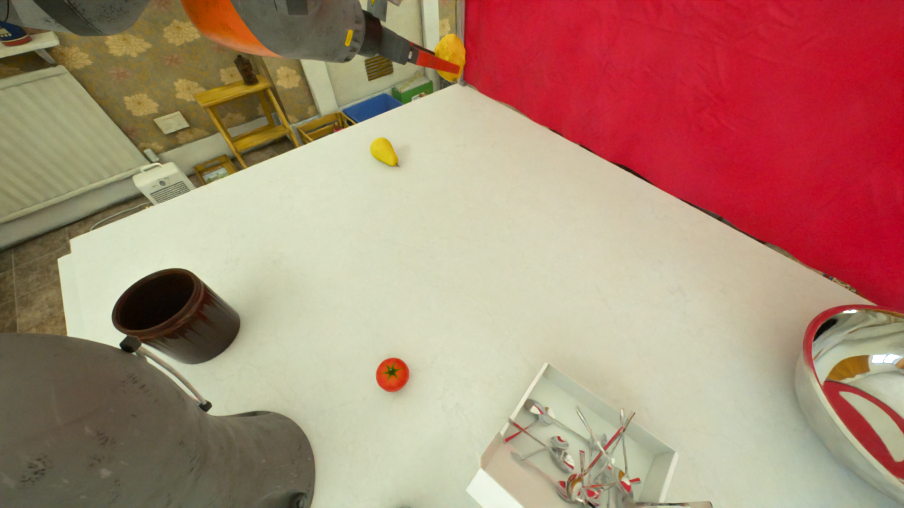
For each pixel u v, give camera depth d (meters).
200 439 0.308
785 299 0.695
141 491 0.241
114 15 0.307
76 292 0.720
